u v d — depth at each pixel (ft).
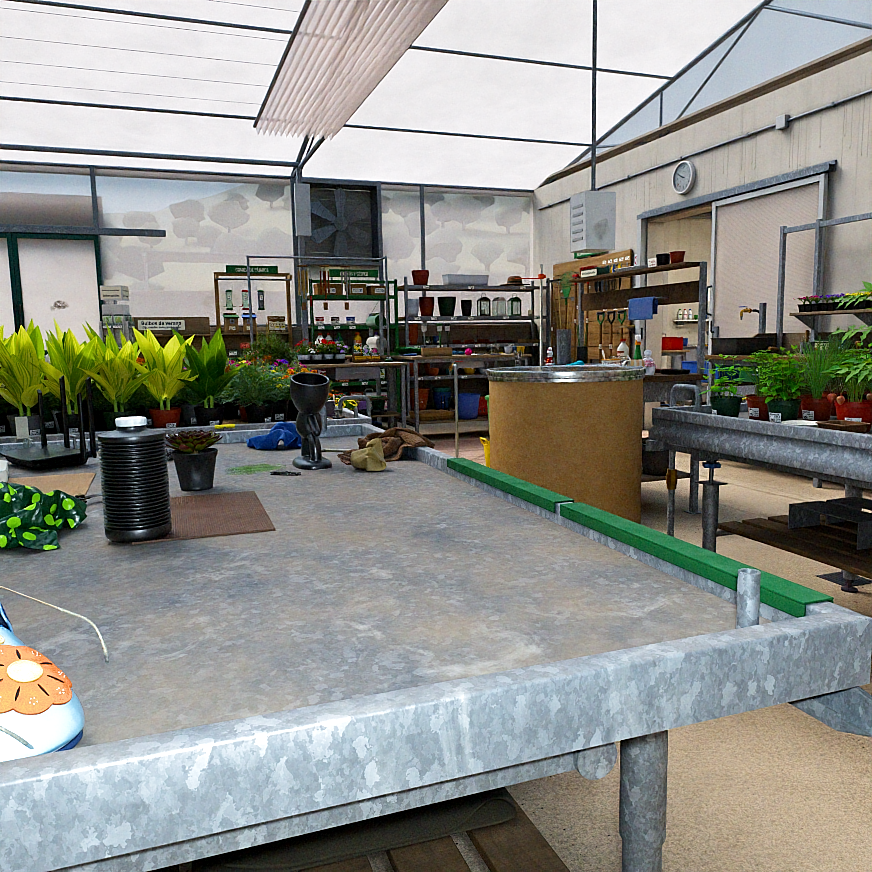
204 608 2.873
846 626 2.340
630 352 27.649
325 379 6.075
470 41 21.966
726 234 22.463
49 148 25.813
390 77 23.541
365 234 31.047
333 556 3.536
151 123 25.127
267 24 20.377
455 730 1.909
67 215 27.742
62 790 1.601
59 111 23.926
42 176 27.324
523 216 33.947
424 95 24.801
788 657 2.271
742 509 14.626
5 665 1.866
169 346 11.000
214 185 29.350
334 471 5.833
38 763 1.627
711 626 2.611
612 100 26.229
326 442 7.505
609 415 8.417
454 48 22.267
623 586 3.043
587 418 8.353
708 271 37.315
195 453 5.080
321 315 31.356
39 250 27.156
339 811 2.034
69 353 10.608
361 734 1.822
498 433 8.911
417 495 4.884
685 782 5.741
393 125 26.701
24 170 27.110
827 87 18.991
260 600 2.951
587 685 2.032
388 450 6.358
